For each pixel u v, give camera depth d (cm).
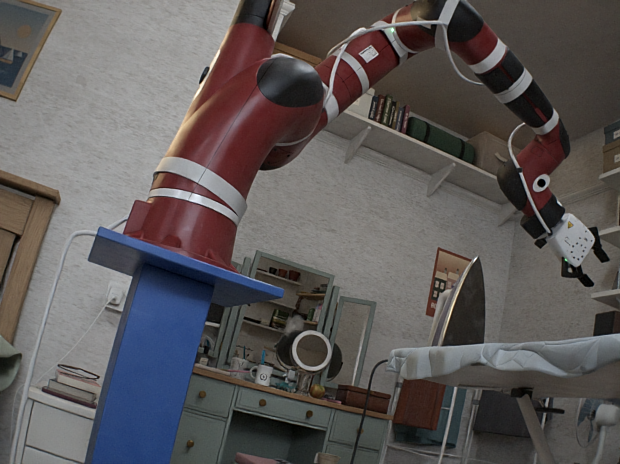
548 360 69.8
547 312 304.7
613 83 260.3
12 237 160.7
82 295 171.4
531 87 109.0
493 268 348.2
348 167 324.1
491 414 296.2
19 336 161.1
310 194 312.2
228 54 82.1
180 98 196.1
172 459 216.8
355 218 319.3
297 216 306.9
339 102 106.8
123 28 193.0
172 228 71.1
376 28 100.2
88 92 184.1
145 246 63.8
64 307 168.5
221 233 74.4
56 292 168.4
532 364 72.4
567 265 122.9
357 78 108.2
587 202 299.1
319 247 308.0
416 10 104.1
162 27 198.7
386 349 310.6
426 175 339.4
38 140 174.8
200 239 71.9
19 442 120.4
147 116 190.5
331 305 294.7
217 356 276.8
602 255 124.7
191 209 72.4
